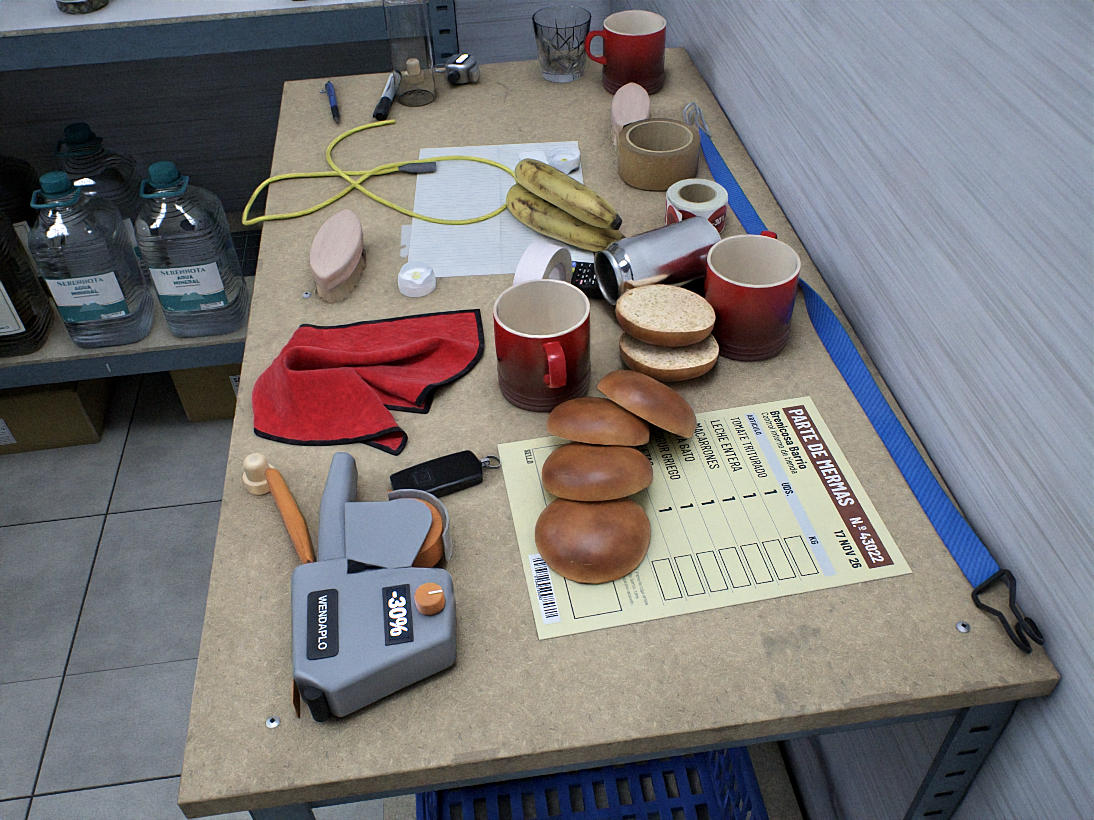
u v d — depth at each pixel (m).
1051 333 0.651
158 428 2.149
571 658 0.702
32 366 1.871
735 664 0.694
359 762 0.648
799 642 0.705
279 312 1.020
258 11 1.481
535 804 1.322
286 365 0.881
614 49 1.325
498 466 0.840
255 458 0.816
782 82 1.099
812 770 1.281
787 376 0.920
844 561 0.757
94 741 1.599
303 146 1.289
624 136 1.181
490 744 0.654
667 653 0.702
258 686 0.693
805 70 1.028
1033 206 0.655
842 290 0.997
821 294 1.014
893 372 0.900
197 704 0.684
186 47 1.502
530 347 0.839
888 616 0.719
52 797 1.530
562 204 1.051
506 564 0.766
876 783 1.060
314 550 0.783
